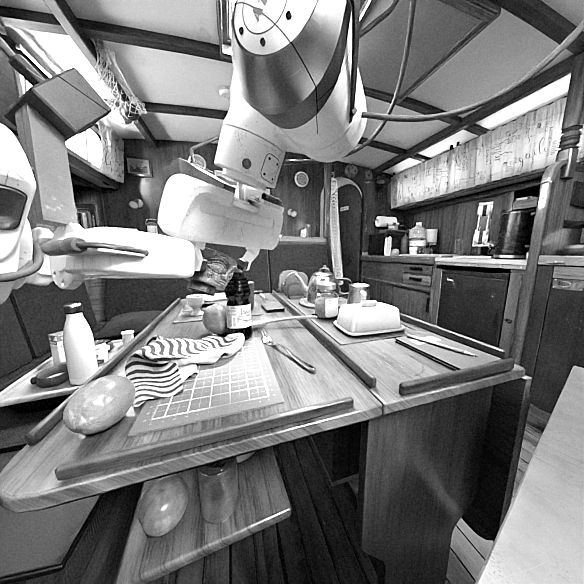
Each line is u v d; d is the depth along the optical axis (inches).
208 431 9.14
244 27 6.26
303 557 27.13
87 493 7.86
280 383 13.48
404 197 96.54
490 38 40.70
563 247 45.23
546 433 10.45
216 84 52.25
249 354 17.10
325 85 6.91
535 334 46.36
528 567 6.00
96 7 34.71
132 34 38.30
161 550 15.35
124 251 6.33
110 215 74.18
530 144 56.39
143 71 47.27
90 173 58.37
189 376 13.97
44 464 8.38
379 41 39.59
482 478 18.64
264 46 6.18
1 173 4.94
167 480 17.21
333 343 17.57
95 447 9.10
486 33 39.87
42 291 43.26
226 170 11.76
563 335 42.44
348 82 7.75
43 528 15.25
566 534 6.70
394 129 70.35
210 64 46.62
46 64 43.42
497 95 8.26
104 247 5.94
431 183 83.98
